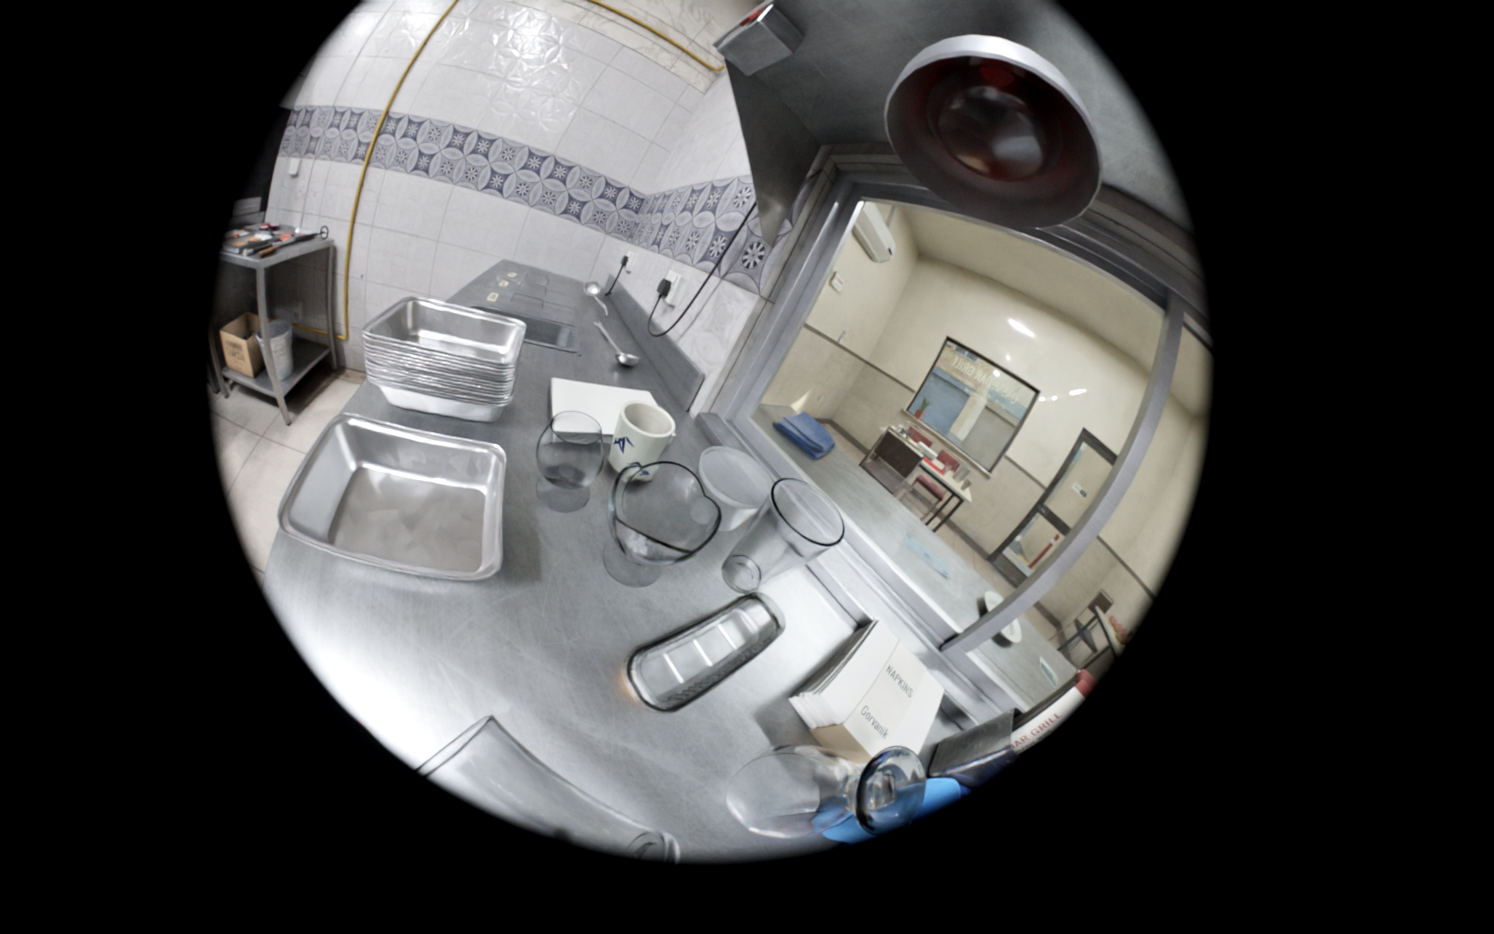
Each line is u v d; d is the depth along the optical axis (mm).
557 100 781
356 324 651
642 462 315
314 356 408
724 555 281
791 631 197
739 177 626
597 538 232
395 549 90
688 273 725
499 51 455
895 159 304
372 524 86
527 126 787
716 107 890
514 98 665
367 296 656
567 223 1162
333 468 74
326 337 513
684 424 537
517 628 110
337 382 563
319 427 356
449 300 476
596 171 1092
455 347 281
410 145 482
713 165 760
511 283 787
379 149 371
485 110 623
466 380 227
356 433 111
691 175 880
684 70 943
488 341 324
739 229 520
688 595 212
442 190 714
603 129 982
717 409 596
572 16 495
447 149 622
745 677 138
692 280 700
